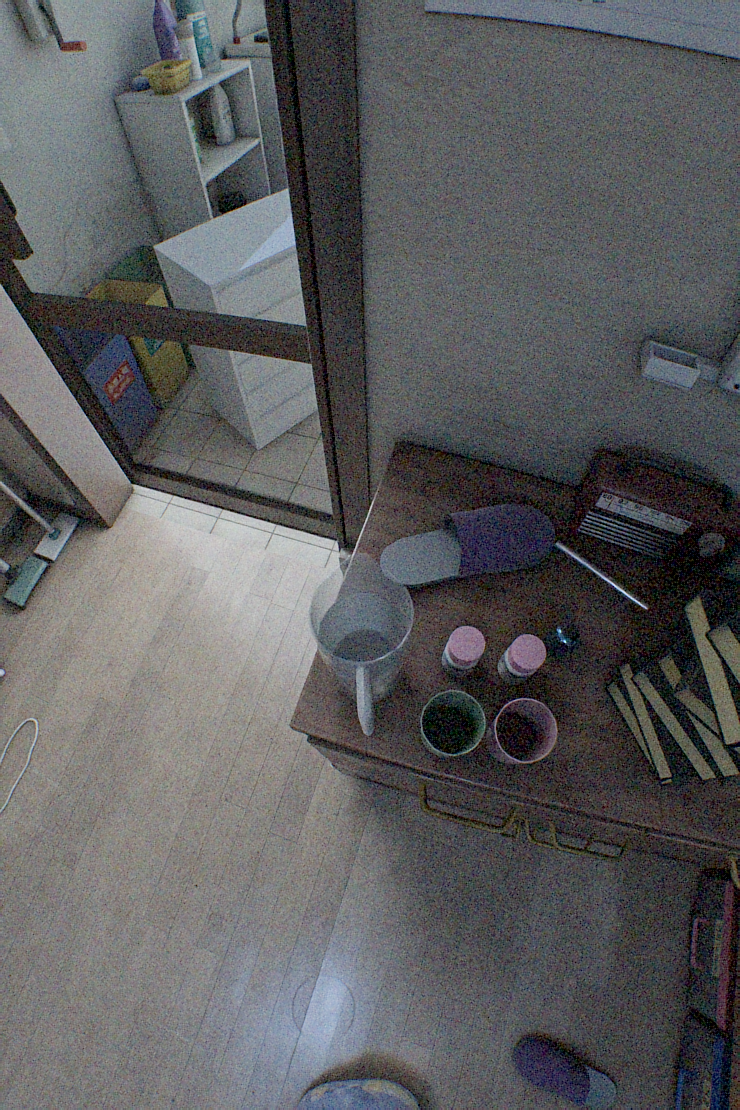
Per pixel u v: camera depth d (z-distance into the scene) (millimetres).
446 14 310
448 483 730
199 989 943
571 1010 927
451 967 978
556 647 579
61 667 1314
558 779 529
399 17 319
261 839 1116
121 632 1374
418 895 1058
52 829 1099
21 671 1303
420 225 472
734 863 523
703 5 258
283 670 1334
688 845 517
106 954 967
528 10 291
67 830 1100
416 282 534
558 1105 835
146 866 1071
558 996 942
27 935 974
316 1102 797
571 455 692
